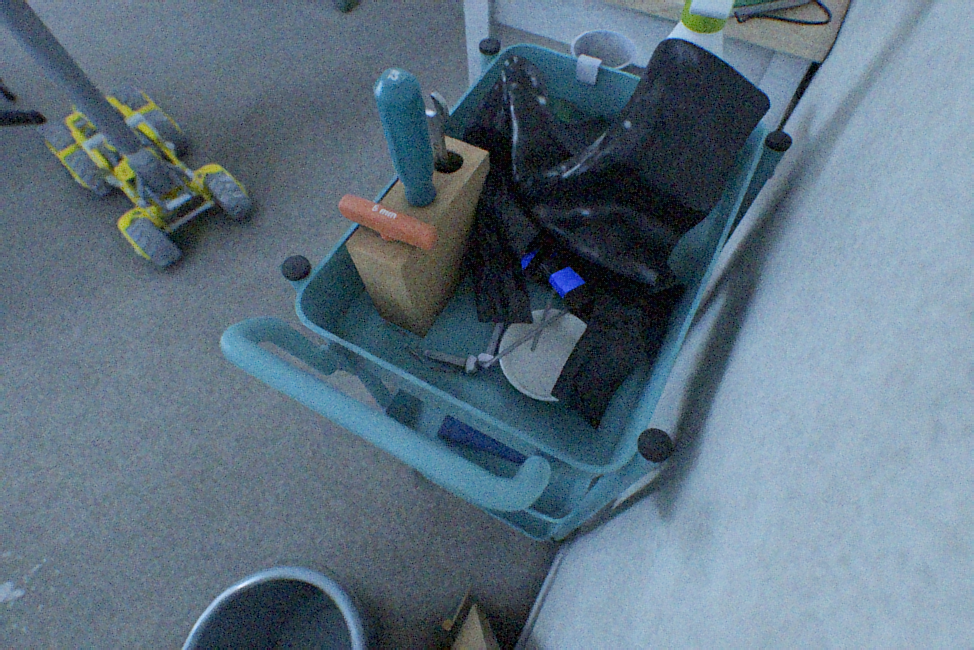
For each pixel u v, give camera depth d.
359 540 1.057
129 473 1.129
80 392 1.221
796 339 0.251
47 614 1.002
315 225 1.448
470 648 0.635
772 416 0.234
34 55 0.948
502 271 0.432
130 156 1.182
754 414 0.260
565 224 0.431
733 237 0.716
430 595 1.008
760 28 0.647
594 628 0.396
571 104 0.553
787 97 0.718
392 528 1.067
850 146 0.324
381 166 1.551
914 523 0.114
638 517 0.433
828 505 0.153
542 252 0.476
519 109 0.431
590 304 0.454
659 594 0.274
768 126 0.765
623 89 0.524
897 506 0.123
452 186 0.390
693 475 0.321
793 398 0.219
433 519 1.074
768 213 0.516
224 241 1.426
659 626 0.250
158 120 1.485
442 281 0.436
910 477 0.123
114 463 1.140
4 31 1.902
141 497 1.104
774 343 0.284
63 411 1.199
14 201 1.508
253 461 1.137
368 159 1.566
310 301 0.409
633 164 0.377
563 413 0.421
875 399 0.155
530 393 0.406
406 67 1.769
